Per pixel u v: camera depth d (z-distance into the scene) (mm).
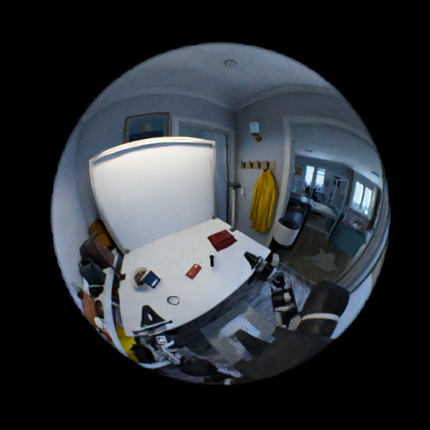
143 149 444
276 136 677
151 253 626
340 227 845
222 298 365
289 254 1338
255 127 707
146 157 490
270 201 1008
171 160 639
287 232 640
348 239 592
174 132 637
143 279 305
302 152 2150
